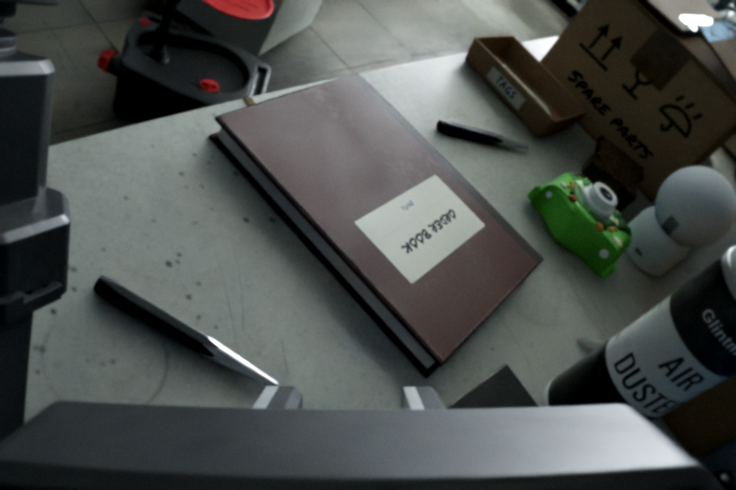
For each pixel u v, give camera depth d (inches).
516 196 21.18
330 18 94.08
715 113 22.89
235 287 13.77
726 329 11.45
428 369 14.63
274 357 13.12
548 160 23.85
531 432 3.15
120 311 12.14
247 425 3.27
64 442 2.94
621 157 24.46
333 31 91.97
